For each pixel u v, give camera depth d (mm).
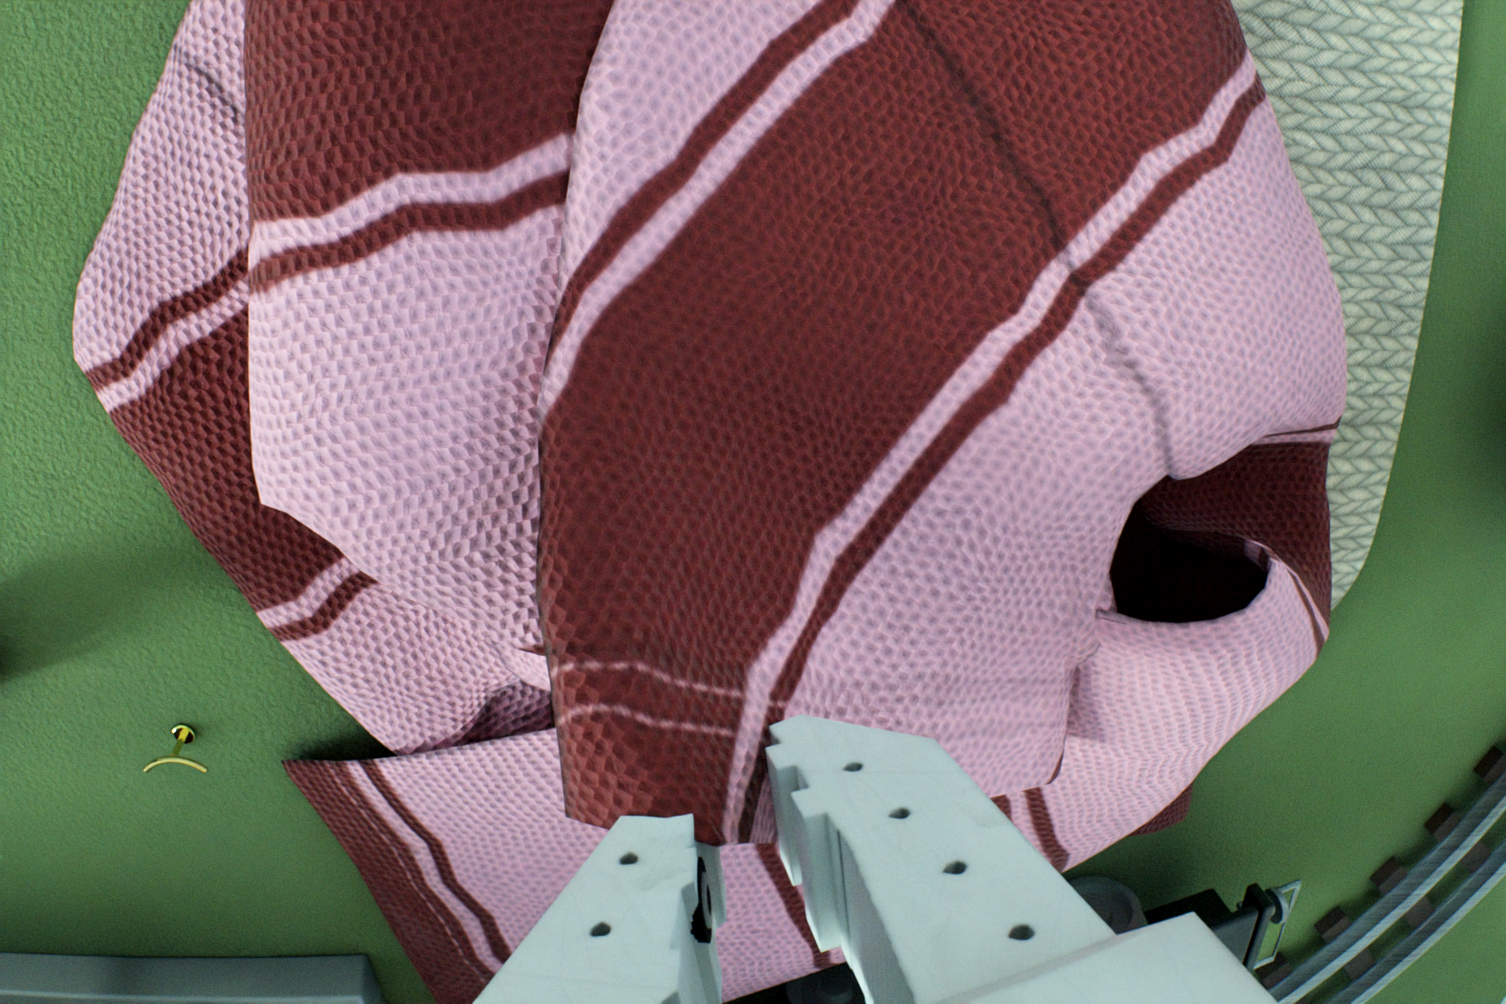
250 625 145
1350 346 154
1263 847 212
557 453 102
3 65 105
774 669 112
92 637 141
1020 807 158
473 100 97
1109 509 119
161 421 122
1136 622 123
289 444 100
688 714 100
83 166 113
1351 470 165
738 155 108
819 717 116
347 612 138
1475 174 147
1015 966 65
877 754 98
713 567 109
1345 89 134
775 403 113
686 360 109
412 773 147
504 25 96
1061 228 115
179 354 120
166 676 146
